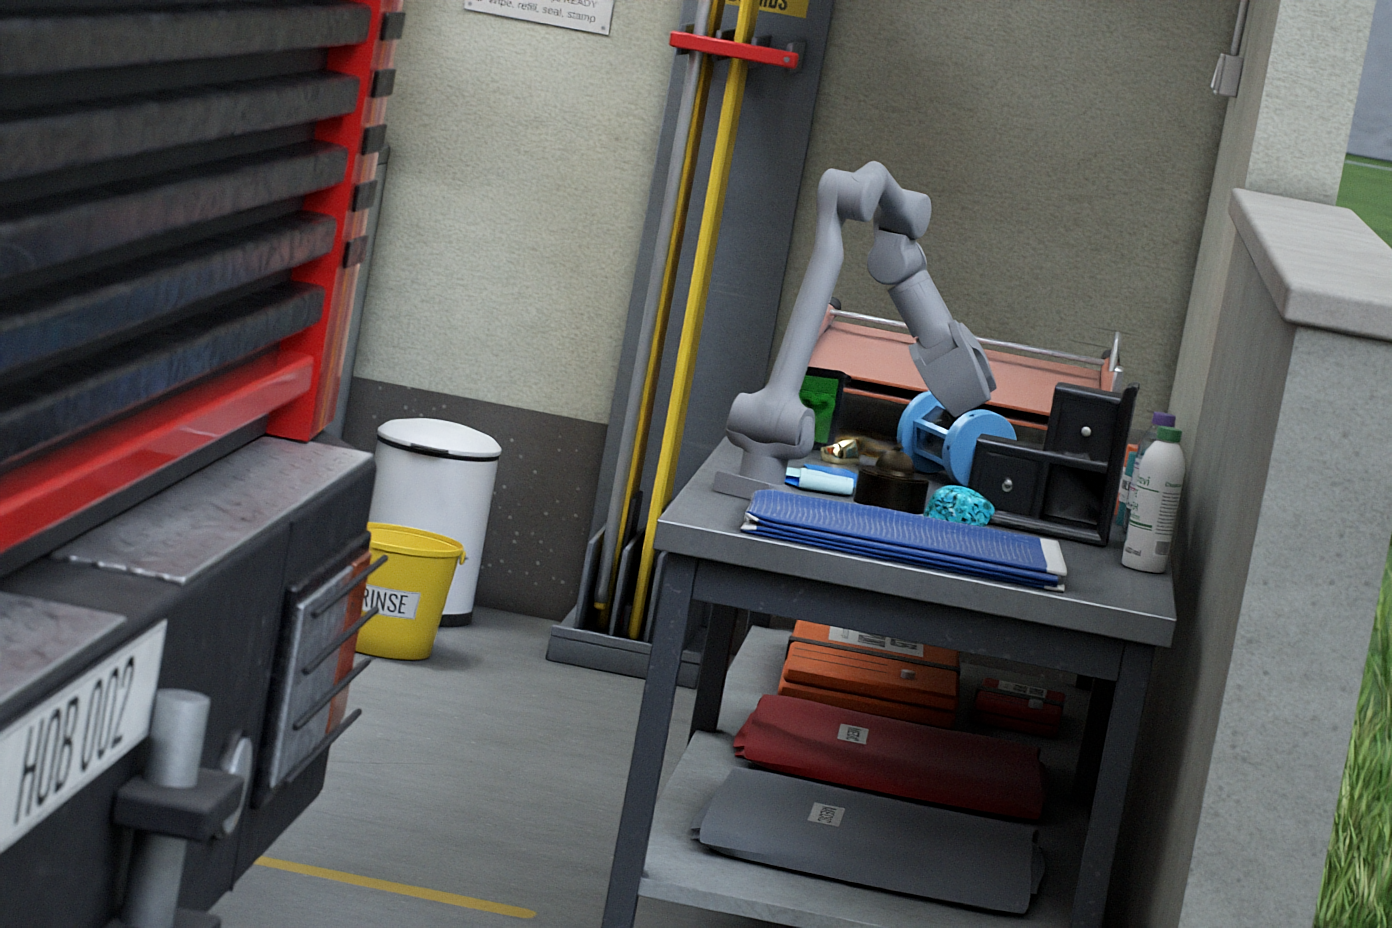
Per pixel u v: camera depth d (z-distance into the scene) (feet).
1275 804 15.283
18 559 10.665
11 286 10.057
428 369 27.250
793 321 18.632
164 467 11.649
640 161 26.940
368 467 13.805
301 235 13.051
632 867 17.648
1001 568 17.376
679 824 18.802
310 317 13.490
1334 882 30.149
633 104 26.900
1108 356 23.473
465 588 26.500
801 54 26.411
